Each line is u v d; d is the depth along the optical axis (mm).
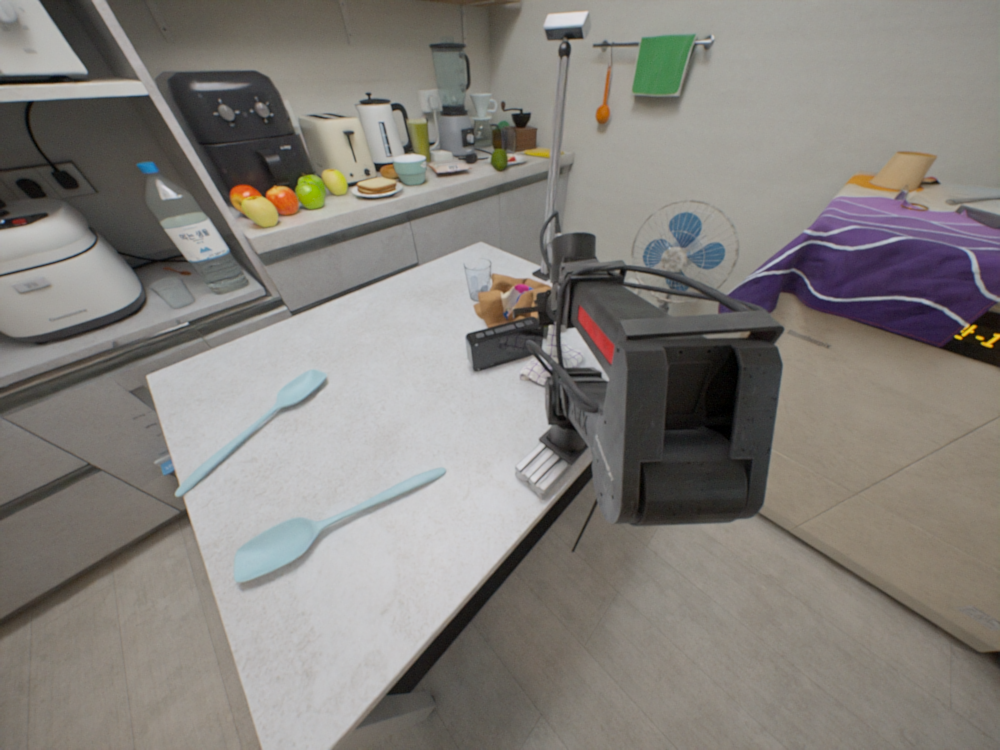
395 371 695
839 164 1004
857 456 829
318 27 1138
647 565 1053
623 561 1062
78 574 1034
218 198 787
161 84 841
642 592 1000
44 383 728
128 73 693
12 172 846
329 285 1063
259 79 877
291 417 608
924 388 675
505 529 460
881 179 799
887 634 923
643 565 1053
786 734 788
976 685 847
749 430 174
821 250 657
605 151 1464
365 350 747
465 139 1443
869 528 901
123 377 814
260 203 841
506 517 472
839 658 887
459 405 626
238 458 546
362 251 1085
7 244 634
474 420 599
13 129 830
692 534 1120
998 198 722
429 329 803
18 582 871
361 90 1314
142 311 847
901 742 778
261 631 380
